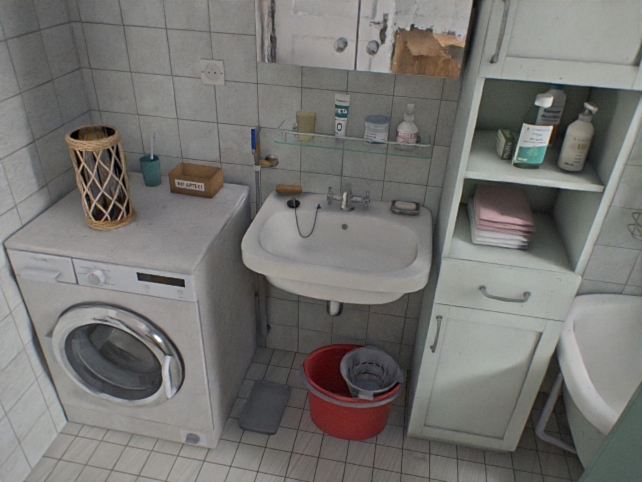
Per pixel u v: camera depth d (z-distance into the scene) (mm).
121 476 1819
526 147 1349
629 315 1817
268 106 1756
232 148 1867
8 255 1579
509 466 1908
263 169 1889
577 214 1486
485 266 1467
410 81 1624
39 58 1600
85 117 1866
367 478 1847
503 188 1678
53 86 1678
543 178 1338
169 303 1541
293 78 1689
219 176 1843
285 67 1674
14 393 1685
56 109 1707
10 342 1636
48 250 1514
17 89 1528
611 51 1127
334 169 1836
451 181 1503
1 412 1638
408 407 2085
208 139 1865
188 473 1838
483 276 1486
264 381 2175
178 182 1804
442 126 1681
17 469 1749
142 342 1594
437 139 1708
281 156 1847
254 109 1771
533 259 1501
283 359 2324
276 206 1798
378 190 1848
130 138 1923
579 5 1092
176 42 1697
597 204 1347
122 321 1561
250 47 1661
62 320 1613
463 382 1733
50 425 1898
